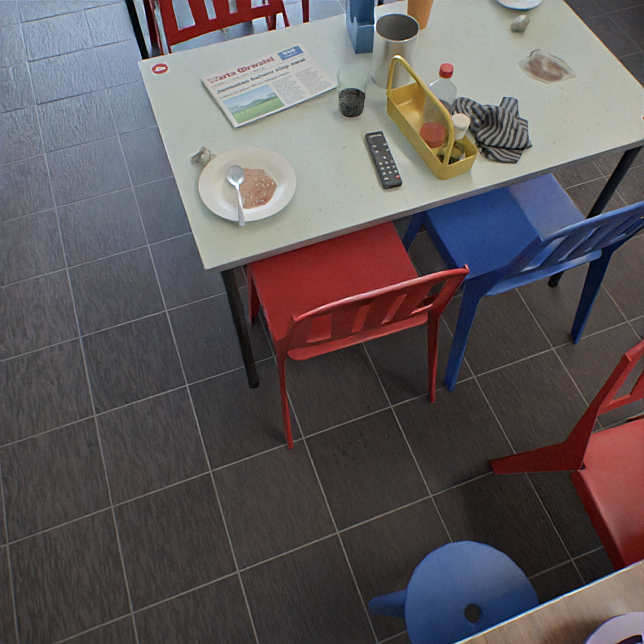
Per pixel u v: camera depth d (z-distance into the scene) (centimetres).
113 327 198.8
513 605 118.0
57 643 153.6
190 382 189.3
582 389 188.8
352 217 127.6
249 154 134.1
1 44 269.6
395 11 162.5
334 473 175.4
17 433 180.9
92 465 176.2
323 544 165.7
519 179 134.7
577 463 132.1
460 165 129.8
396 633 155.1
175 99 145.1
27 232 217.9
